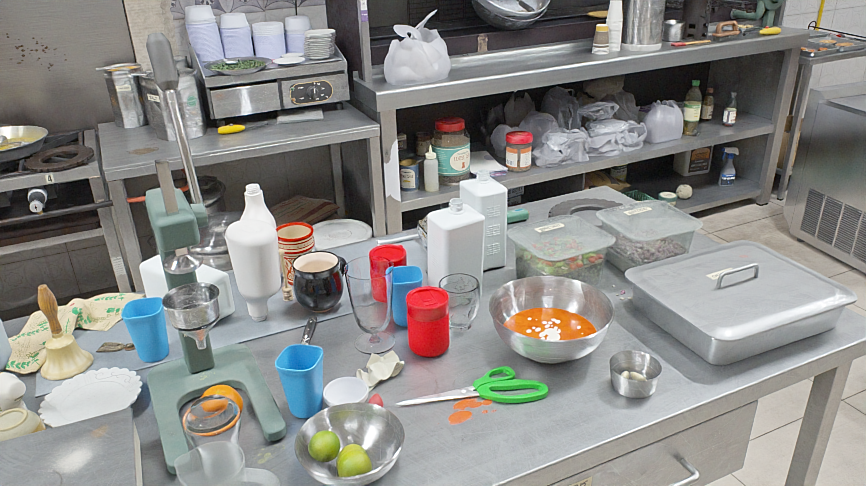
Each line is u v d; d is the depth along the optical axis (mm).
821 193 3241
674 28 3226
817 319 1178
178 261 917
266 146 2446
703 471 1134
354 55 2759
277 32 2741
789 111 4468
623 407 1049
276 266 1219
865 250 3061
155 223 882
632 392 1059
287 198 3208
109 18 2638
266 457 977
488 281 1409
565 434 1000
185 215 894
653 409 1043
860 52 3690
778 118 3618
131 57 2724
